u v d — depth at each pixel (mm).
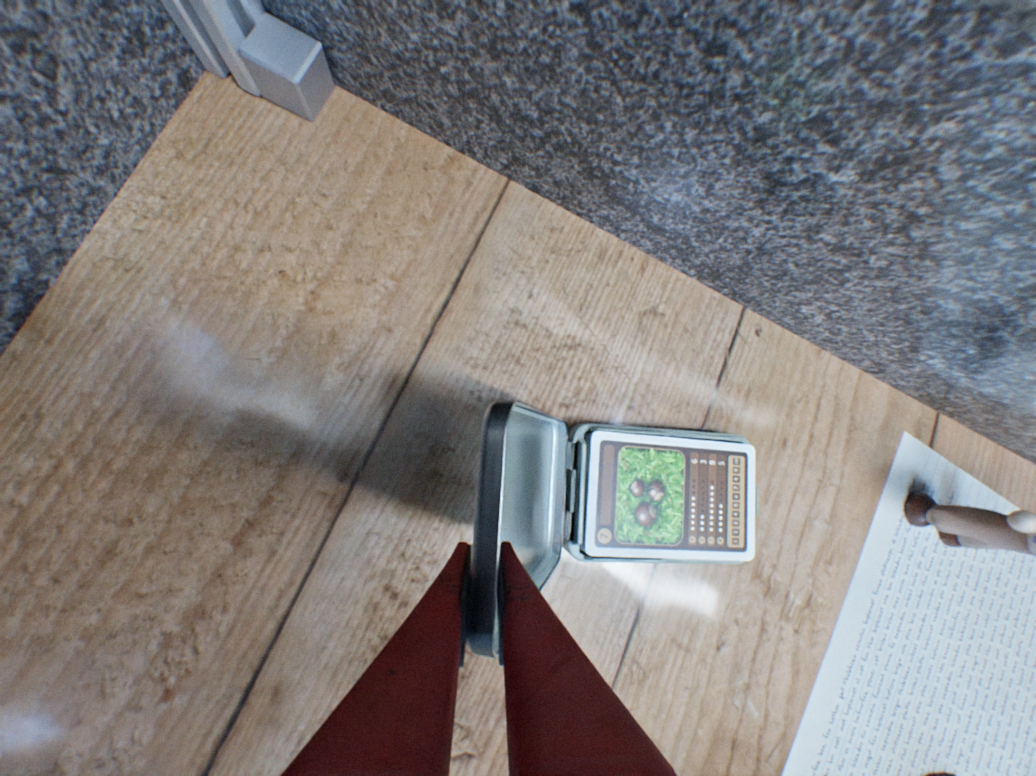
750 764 223
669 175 186
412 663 73
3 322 174
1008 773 254
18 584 171
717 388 246
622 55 146
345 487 200
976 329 195
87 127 172
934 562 261
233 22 181
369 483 202
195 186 202
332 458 200
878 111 129
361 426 205
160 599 180
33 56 146
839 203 164
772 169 162
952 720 250
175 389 191
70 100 162
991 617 265
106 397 185
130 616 178
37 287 181
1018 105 114
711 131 158
